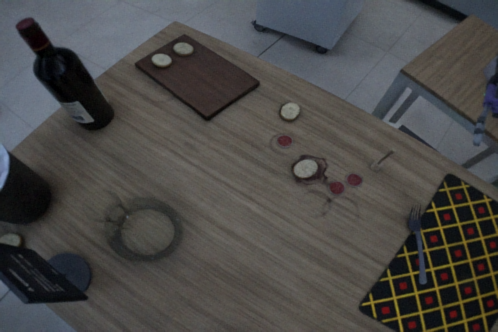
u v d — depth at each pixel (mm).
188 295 656
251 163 773
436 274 665
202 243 700
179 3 2324
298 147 790
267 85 862
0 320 1438
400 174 763
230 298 654
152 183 753
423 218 717
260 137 800
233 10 2285
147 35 2186
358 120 821
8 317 1447
